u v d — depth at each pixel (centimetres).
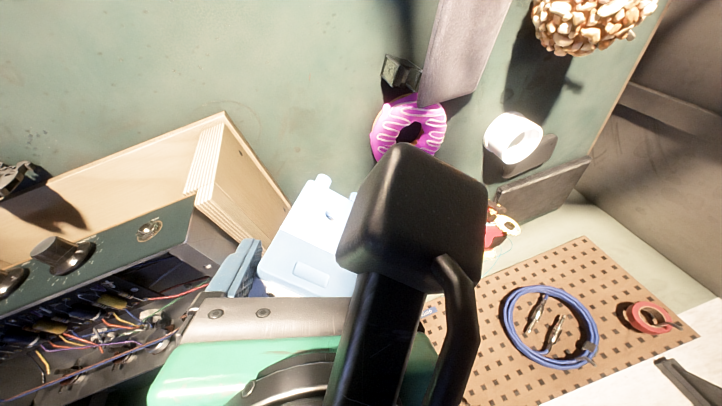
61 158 24.4
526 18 28.2
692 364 43.5
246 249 13.6
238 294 10.5
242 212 21.4
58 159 24.4
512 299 52.8
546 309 52.4
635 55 36.8
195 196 18.7
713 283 47.6
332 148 32.6
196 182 19.3
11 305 15.9
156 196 28.8
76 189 25.7
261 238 23.1
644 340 45.5
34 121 21.8
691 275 50.6
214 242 18.7
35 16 17.8
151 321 26.6
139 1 18.8
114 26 19.3
